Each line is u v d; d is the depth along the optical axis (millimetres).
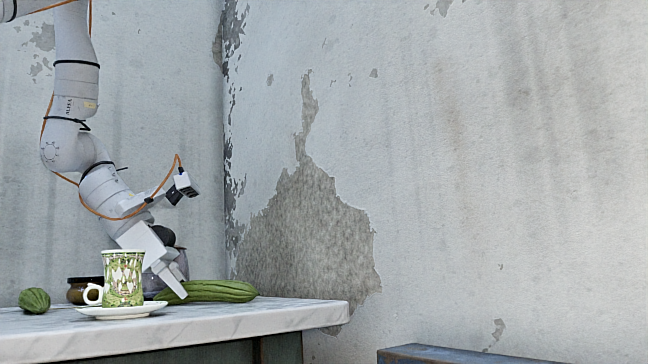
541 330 441
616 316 384
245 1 1123
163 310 631
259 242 979
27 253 905
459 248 533
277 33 963
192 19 1207
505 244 482
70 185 973
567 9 436
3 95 930
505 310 477
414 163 603
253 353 603
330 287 748
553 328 431
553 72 446
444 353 500
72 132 731
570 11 433
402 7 638
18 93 947
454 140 548
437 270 559
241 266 1052
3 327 473
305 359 800
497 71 501
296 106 876
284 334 607
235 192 1105
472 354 485
